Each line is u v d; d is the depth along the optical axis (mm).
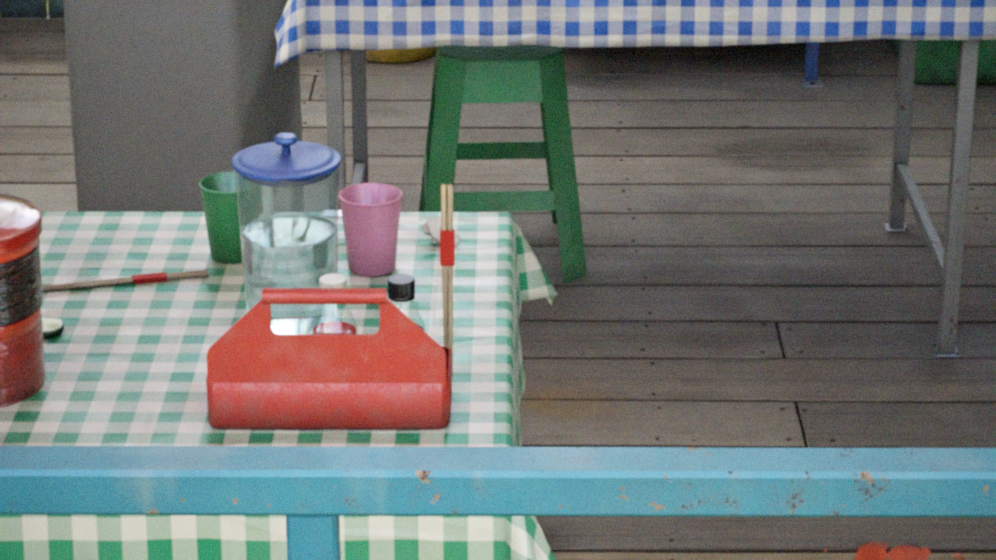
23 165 5460
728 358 4481
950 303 4440
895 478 1897
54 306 2803
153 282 2866
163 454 1929
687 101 5877
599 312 4674
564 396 4321
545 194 4749
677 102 5870
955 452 1930
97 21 4689
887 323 4624
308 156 2656
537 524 2438
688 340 4547
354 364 2465
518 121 5741
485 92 4687
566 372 4416
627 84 6001
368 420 2489
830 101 5874
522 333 4577
